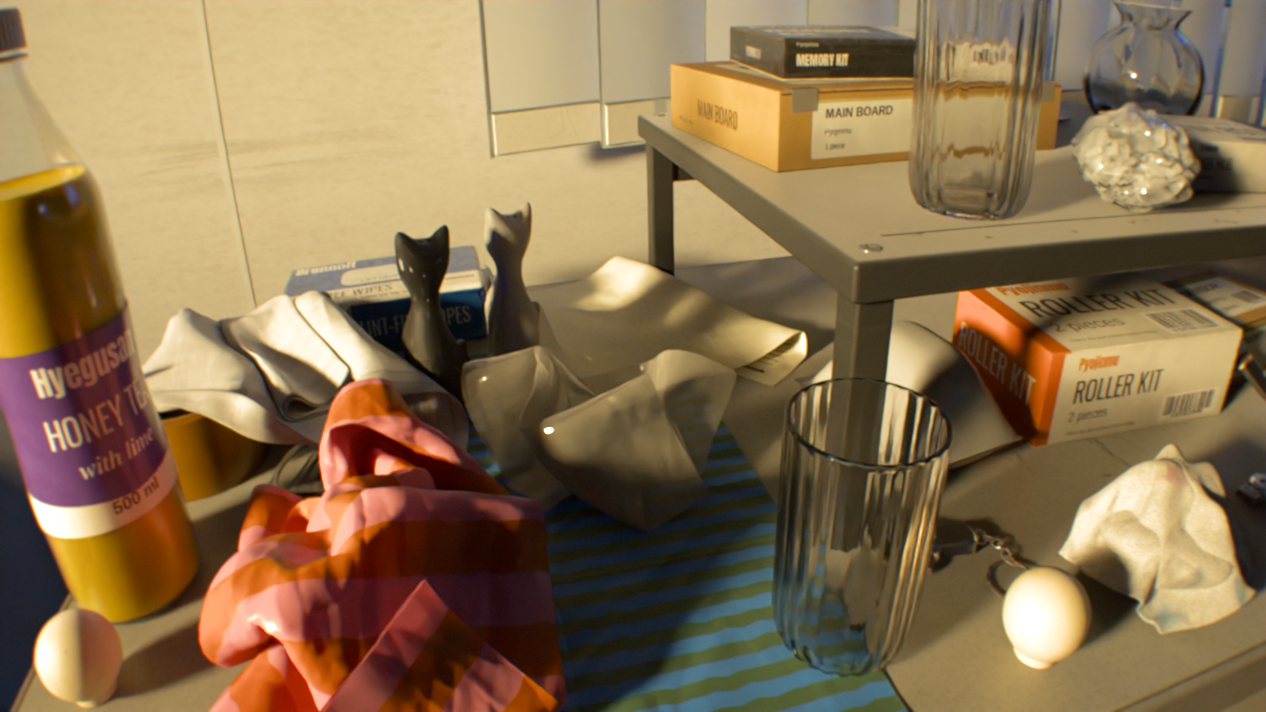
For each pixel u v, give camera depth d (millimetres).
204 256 805
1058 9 830
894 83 472
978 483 429
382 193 828
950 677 310
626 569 380
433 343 499
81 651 285
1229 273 1183
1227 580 313
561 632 344
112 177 747
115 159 741
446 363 502
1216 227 364
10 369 283
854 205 394
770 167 463
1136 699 288
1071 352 433
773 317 643
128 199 760
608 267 723
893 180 440
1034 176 452
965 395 418
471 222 864
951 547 381
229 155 771
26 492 895
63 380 294
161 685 313
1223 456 435
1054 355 431
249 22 726
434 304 497
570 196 879
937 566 371
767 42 497
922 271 326
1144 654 308
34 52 677
